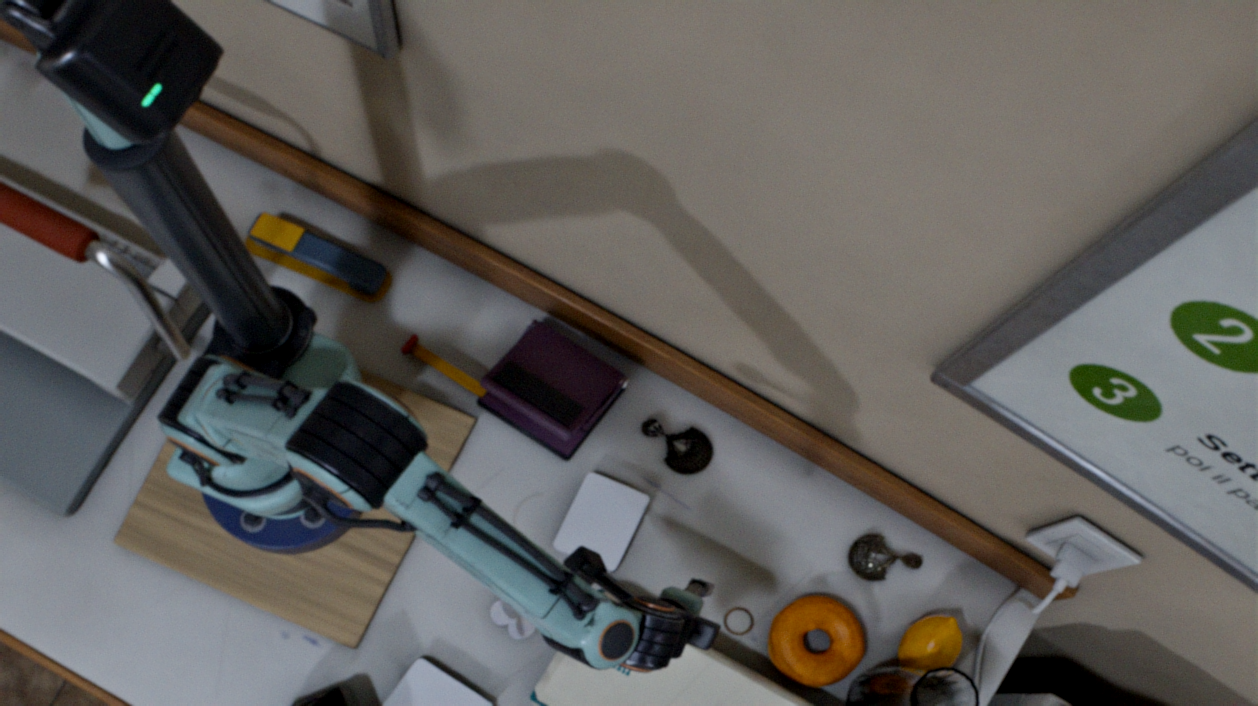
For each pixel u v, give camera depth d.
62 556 1.105
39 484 1.067
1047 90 0.519
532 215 0.990
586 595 0.744
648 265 0.981
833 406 1.096
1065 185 0.588
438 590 1.175
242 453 0.776
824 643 1.246
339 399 0.615
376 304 1.160
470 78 0.783
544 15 0.658
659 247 0.933
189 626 1.130
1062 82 0.507
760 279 0.902
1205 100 0.468
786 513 1.238
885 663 1.258
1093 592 1.223
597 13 0.631
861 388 1.018
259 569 1.130
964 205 0.658
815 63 0.588
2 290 0.996
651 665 0.822
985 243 0.687
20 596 1.097
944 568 1.270
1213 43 0.431
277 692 1.147
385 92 0.867
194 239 0.691
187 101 0.482
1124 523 1.001
